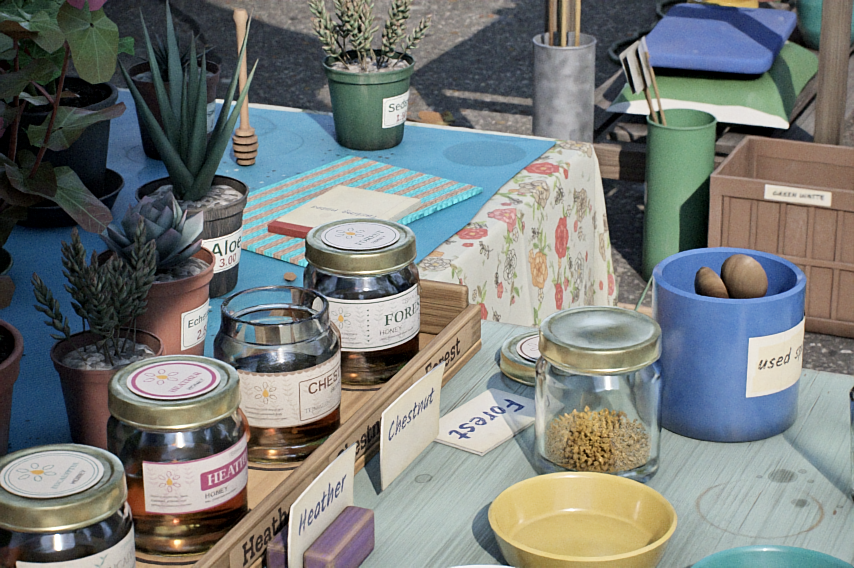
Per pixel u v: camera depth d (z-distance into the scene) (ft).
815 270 11.351
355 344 3.966
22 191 3.888
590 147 6.691
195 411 3.289
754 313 3.721
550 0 11.915
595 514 3.517
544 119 12.082
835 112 11.876
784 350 3.779
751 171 12.096
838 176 11.904
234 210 5.358
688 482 3.670
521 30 17.736
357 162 6.460
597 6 18.516
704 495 3.624
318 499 3.324
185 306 4.881
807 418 3.915
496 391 4.017
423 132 6.799
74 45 3.635
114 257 4.472
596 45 17.254
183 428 3.290
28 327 5.267
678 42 12.693
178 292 4.842
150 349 4.617
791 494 3.626
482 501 3.607
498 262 5.968
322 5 6.628
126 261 4.994
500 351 4.221
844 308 11.362
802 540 3.470
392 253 3.928
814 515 3.552
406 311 3.986
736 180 11.336
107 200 6.000
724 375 3.764
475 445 3.795
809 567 3.265
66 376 4.493
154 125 5.227
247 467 3.433
